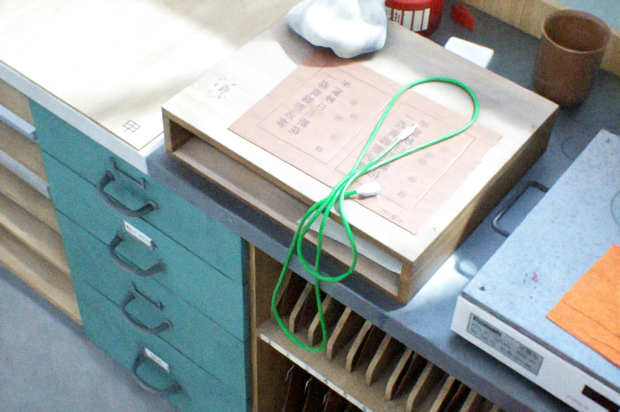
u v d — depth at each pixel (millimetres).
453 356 1204
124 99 1479
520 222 1351
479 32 1621
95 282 1877
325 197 1239
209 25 1601
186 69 1528
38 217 2100
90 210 1696
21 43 1556
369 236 1211
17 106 1731
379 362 1504
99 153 1546
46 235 2084
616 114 1501
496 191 1330
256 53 1428
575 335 1118
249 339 1623
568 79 1454
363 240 1302
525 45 1603
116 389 2132
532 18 1599
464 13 1614
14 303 2272
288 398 1760
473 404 1449
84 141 1555
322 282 1297
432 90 1388
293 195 1267
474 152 1307
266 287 1547
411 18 1565
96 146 1538
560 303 1147
